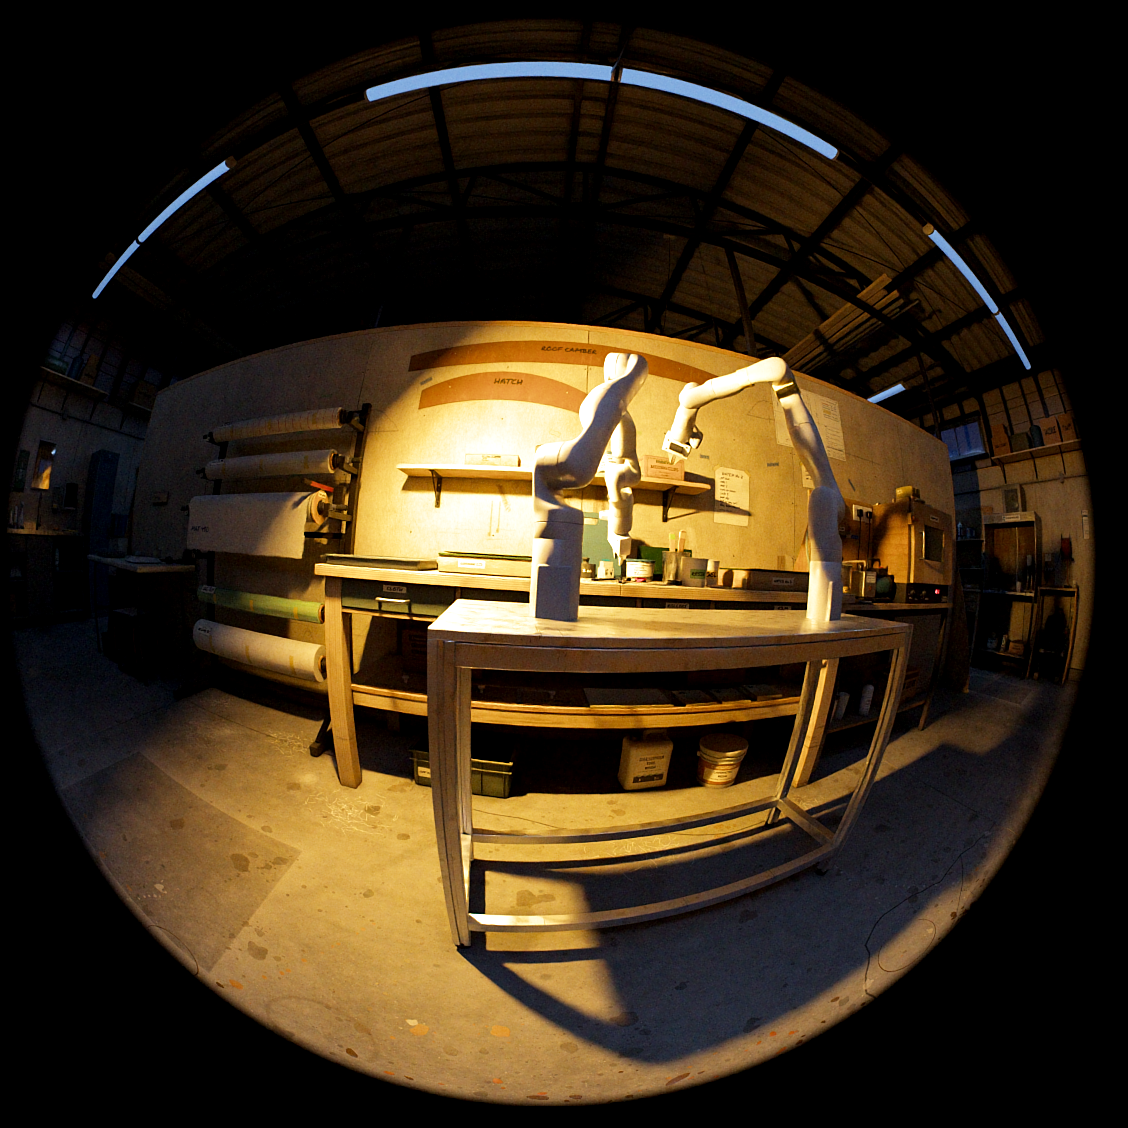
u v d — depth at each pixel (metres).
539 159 2.017
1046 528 1.149
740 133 1.167
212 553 1.838
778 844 0.939
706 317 4.055
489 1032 0.272
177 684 1.572
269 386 1.949
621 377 0.901
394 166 1.829
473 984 0.440
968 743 0.993
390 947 0.511
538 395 1.989
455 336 1.982
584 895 0.829
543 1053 0.207
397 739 1.791
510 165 1.996
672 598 1.257
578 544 0.765
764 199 1.913
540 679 1.689
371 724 1.909
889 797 0.956
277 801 0.992
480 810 1.278
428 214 1.982
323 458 1.662
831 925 0.432
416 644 1.627
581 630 0.639
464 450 1.986
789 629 0.690
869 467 2.054
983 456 2.386
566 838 0.974
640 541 2.009
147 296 1.396
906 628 0.678
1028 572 1.426
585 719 1.351
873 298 1.962
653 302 4.039
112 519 2.383
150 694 1.271
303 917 0.500
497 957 0.552
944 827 0.529
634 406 2.008
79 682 0.777
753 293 3.469
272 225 1.922
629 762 1.474
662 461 1.834
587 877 0.917
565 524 0.748
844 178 1.020
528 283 3.998
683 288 3.781
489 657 0.575
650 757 1.475
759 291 3.317
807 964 0.320
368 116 0.999
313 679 1.639
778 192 1.718
